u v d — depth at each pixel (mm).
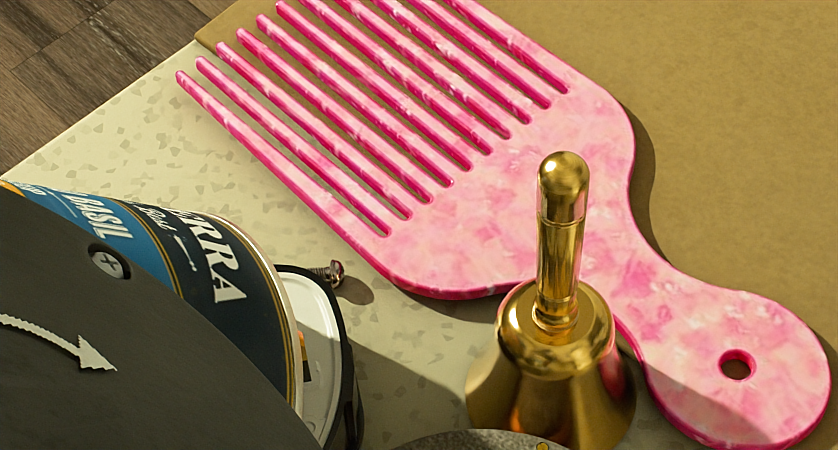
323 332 386
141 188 440
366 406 400
